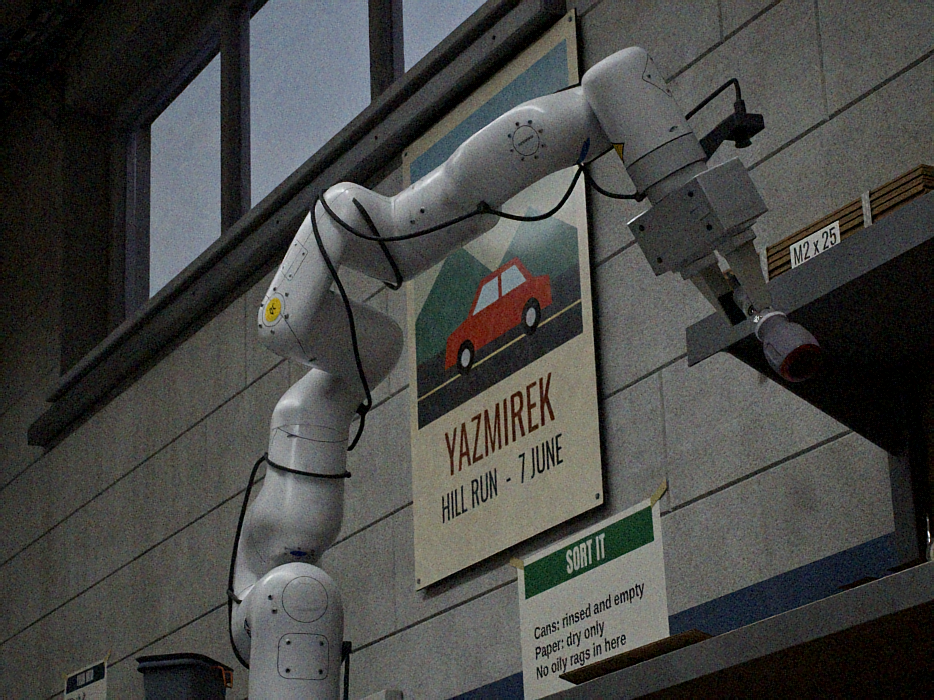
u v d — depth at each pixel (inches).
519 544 146.04
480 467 150.60
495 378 150.31
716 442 127.87
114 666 209.22
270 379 185.43
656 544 131.86
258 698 91.76
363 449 168.30
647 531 132.87
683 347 132.10
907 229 92.81
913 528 107.48
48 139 248.21
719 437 127.67
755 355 106.79
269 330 94.07
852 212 98.11
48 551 230.41
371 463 166.80
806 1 125.54
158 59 234.14
